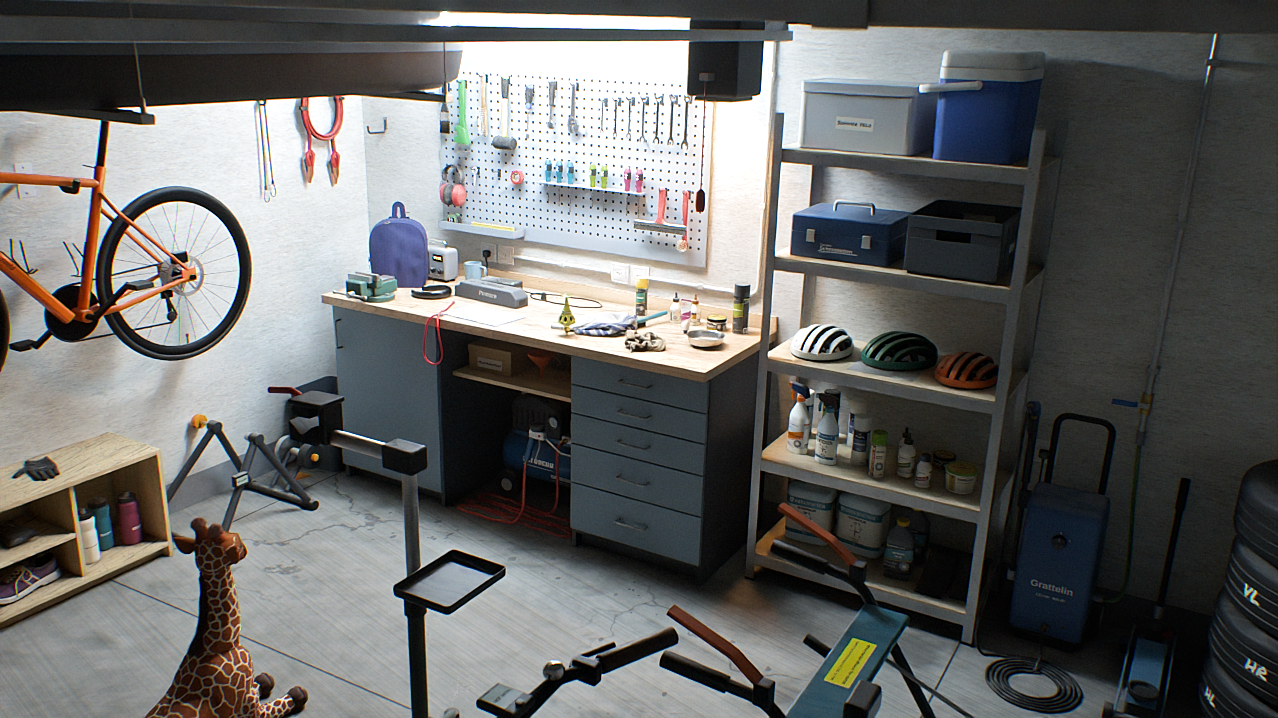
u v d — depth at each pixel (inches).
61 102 91.83
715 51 121.85
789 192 160.70
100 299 148.94
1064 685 137.92
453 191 189.17
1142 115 134.06
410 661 102.12
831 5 21.04
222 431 178.03
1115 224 138.91
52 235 152.40
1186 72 130.47
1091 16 18.96
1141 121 134.29
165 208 167.40
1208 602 145.47
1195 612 146.64
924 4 20.33
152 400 171.60
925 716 88.37
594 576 162.15
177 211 169.36
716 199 167.24
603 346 157.11
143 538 164.75
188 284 173.56
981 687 137.57
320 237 196.60
